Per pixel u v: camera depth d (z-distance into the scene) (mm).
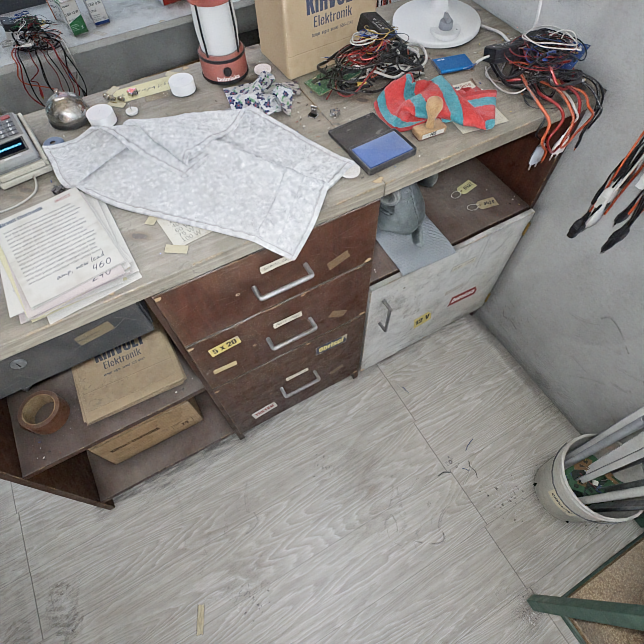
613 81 912
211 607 1268
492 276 1463
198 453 1491
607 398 1322
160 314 788
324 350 1233
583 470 1292
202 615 1259
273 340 1037
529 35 910
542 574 1301
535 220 1266
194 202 766
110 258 685
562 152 1081
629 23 841
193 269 712
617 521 1143
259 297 817
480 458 1472
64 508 1408
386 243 1168
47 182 803
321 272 914
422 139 845
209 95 931
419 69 901
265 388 1231
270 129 858
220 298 809
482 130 863
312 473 1454
